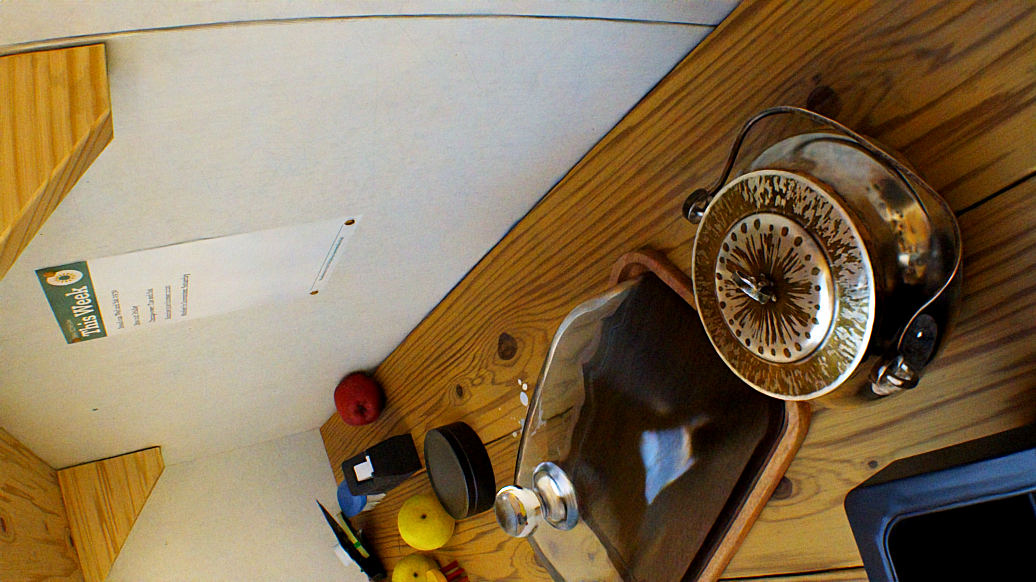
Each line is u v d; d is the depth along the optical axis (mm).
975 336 285
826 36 322
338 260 530
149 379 640
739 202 280
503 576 745
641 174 454
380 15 283
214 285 484
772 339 273
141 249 390
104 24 218
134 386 644
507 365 647
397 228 515
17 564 507
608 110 448
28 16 197
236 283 497
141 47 238
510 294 619
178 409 798
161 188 338
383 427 982
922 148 292
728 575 448
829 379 258
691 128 410
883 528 226
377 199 454
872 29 300
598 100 430
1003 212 265
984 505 255
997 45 252
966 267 284
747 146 378
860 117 316
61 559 720
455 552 849
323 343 747
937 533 238
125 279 416
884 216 245
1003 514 258
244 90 292
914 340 248
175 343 571
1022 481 181
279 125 329
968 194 278
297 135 344
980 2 253
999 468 187
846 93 320
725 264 287
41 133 202
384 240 528
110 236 360
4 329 408
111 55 234
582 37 353
